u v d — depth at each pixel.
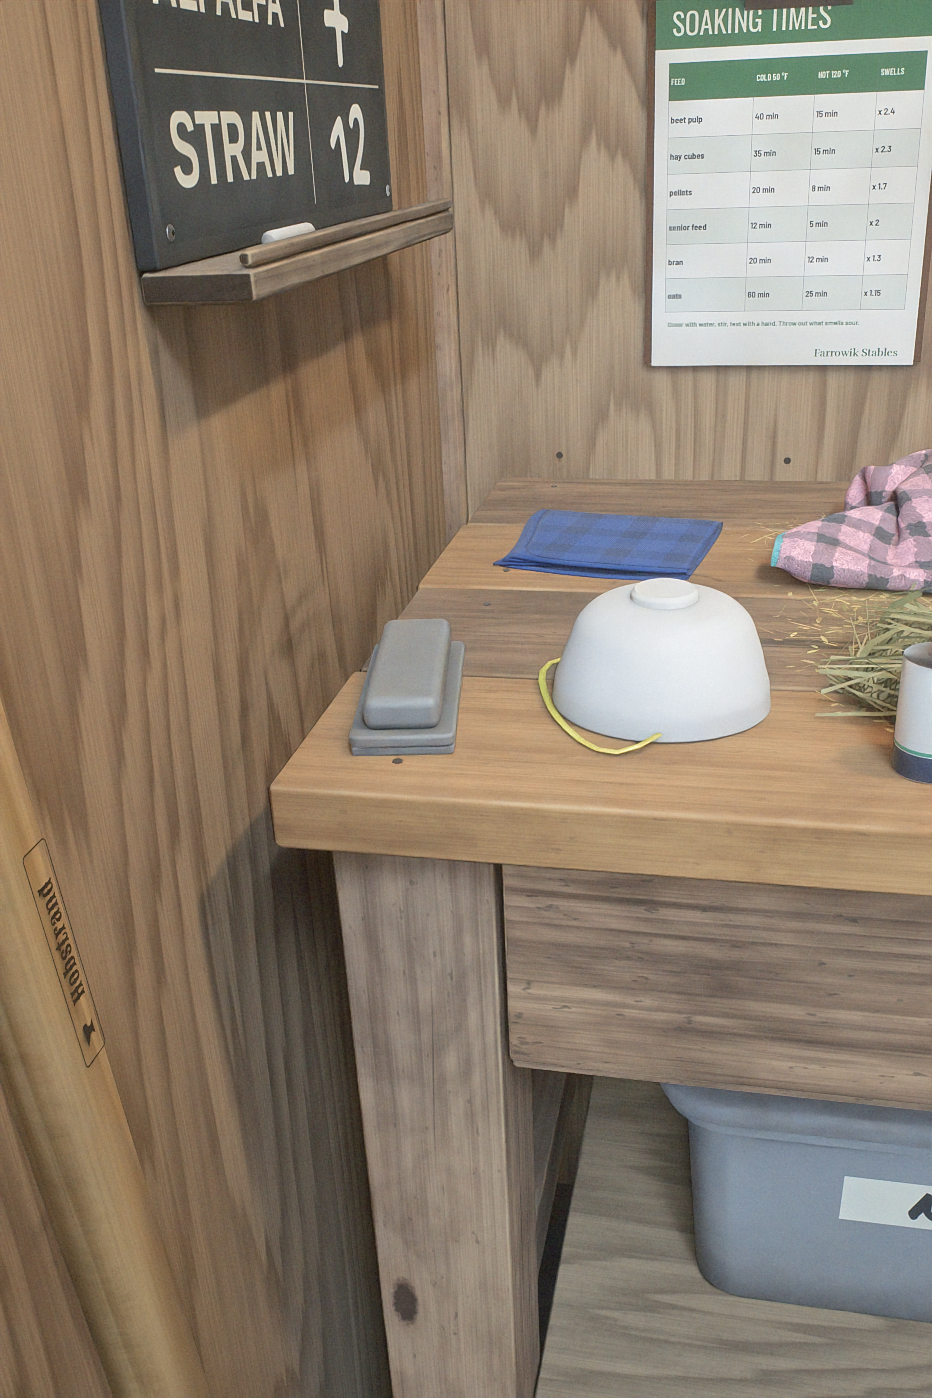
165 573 0.609
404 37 0.961
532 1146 0.829
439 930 0.665
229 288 0.555
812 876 0.571
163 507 0.604
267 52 0.663
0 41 0.453
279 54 0.680
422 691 0.636
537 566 0.897
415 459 1.057
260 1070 0.769
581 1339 0.932
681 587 0.660
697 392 1.076
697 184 0.997
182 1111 0.659
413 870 0.652
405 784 0.609
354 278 0.872
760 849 0.571
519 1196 0.784
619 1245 1.010
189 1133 0.669
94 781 0.551
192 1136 0.673
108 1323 0.429
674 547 0.903
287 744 0.788
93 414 0.534
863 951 0.615
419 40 1.003
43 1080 0.384
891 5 0.916
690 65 0.962
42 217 0.487
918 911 0.599
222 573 0.676
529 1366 0.871
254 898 0.746
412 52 0.985
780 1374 0.897
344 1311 0.974
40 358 0.492
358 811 0.609
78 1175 0.401
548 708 0.674
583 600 0.832
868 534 0.852
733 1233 0.921
